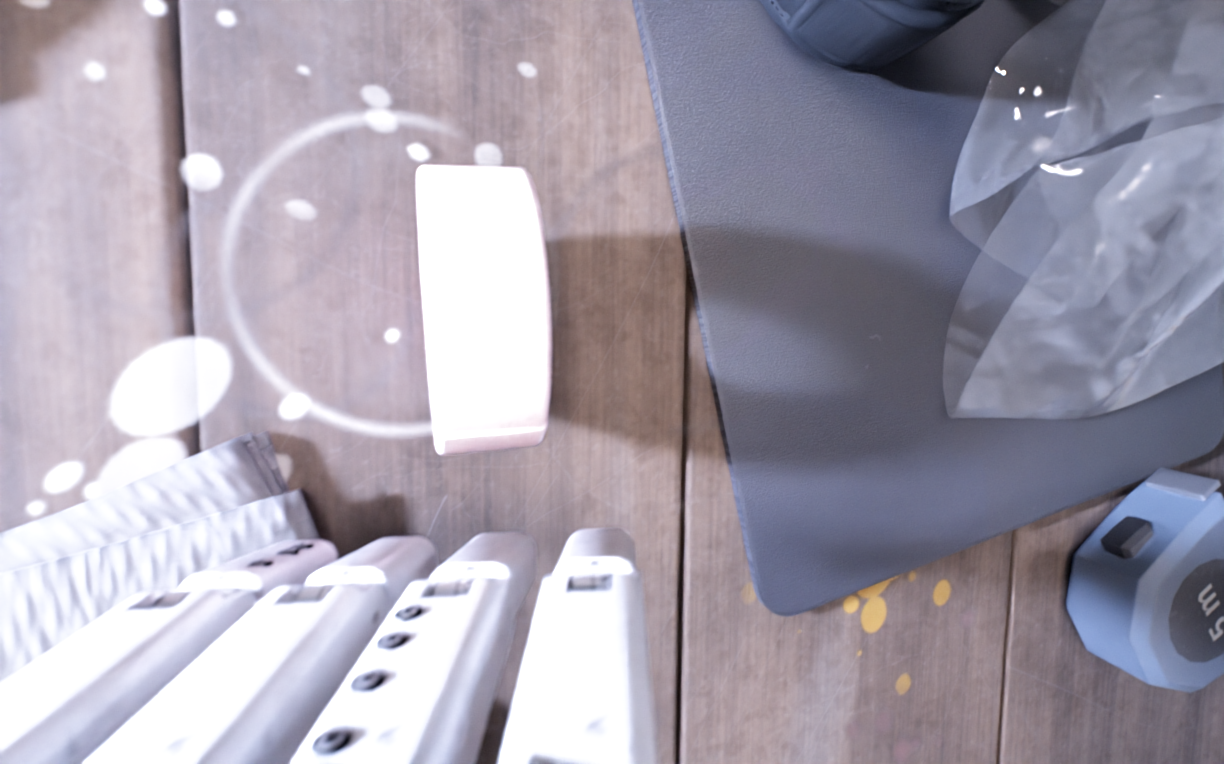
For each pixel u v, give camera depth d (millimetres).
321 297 182
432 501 196
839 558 233
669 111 200
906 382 234
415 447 193
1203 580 242
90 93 163
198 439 181
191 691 69
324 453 186
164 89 168
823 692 242
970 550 256
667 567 220
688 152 203
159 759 59
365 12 179
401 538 128
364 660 74
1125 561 249
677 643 224
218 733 63
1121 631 245
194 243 173
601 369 207
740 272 211
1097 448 263
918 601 251
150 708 67
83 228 165
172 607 92
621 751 58
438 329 126
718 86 203
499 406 137
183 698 68
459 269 126
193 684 70
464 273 127
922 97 225
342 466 188
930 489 241
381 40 180
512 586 99
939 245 232
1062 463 258
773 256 214
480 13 187
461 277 126
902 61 221
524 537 127
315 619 83
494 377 132
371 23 179
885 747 253
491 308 128
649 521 217
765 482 221
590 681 69
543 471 205
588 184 200
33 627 162
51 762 64
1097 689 283
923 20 177
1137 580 241
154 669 78
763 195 211
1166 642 242
